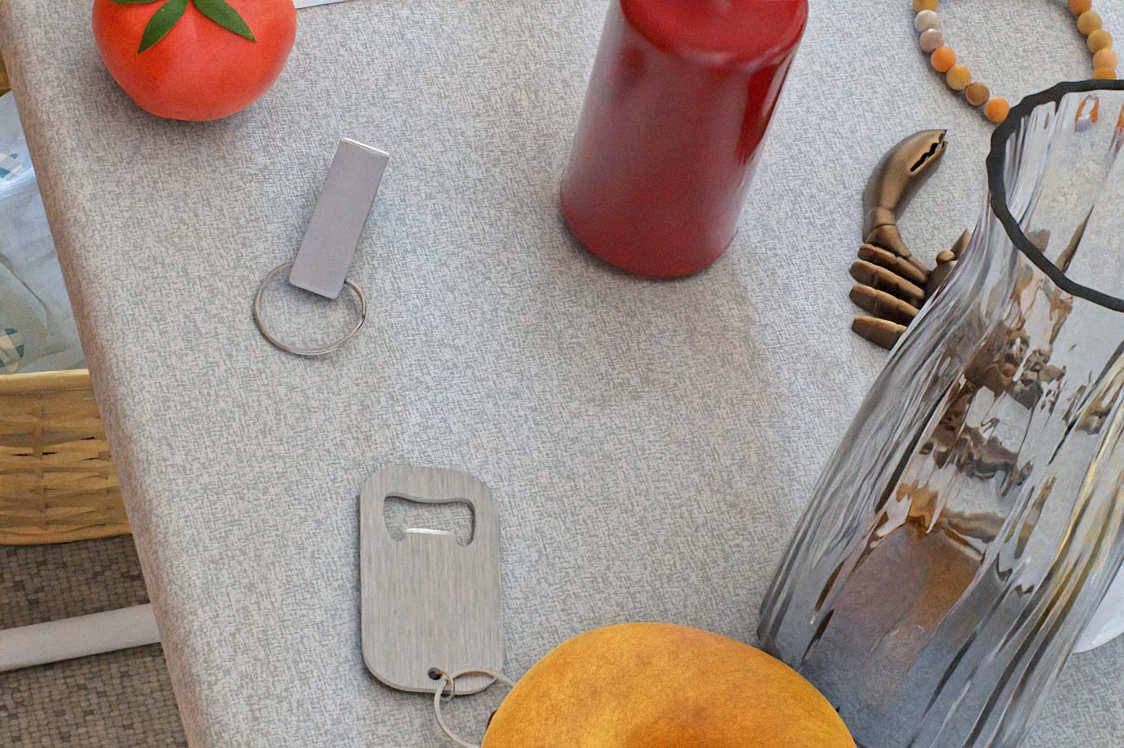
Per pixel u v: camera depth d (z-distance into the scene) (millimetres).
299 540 801
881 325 870
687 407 850
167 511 801
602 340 858
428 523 812
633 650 750
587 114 845
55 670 1757
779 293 880
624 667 746
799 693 752
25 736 1729
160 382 823
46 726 1735
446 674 777
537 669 751
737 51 797
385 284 856
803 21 809
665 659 749
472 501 815
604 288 869
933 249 900
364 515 804
